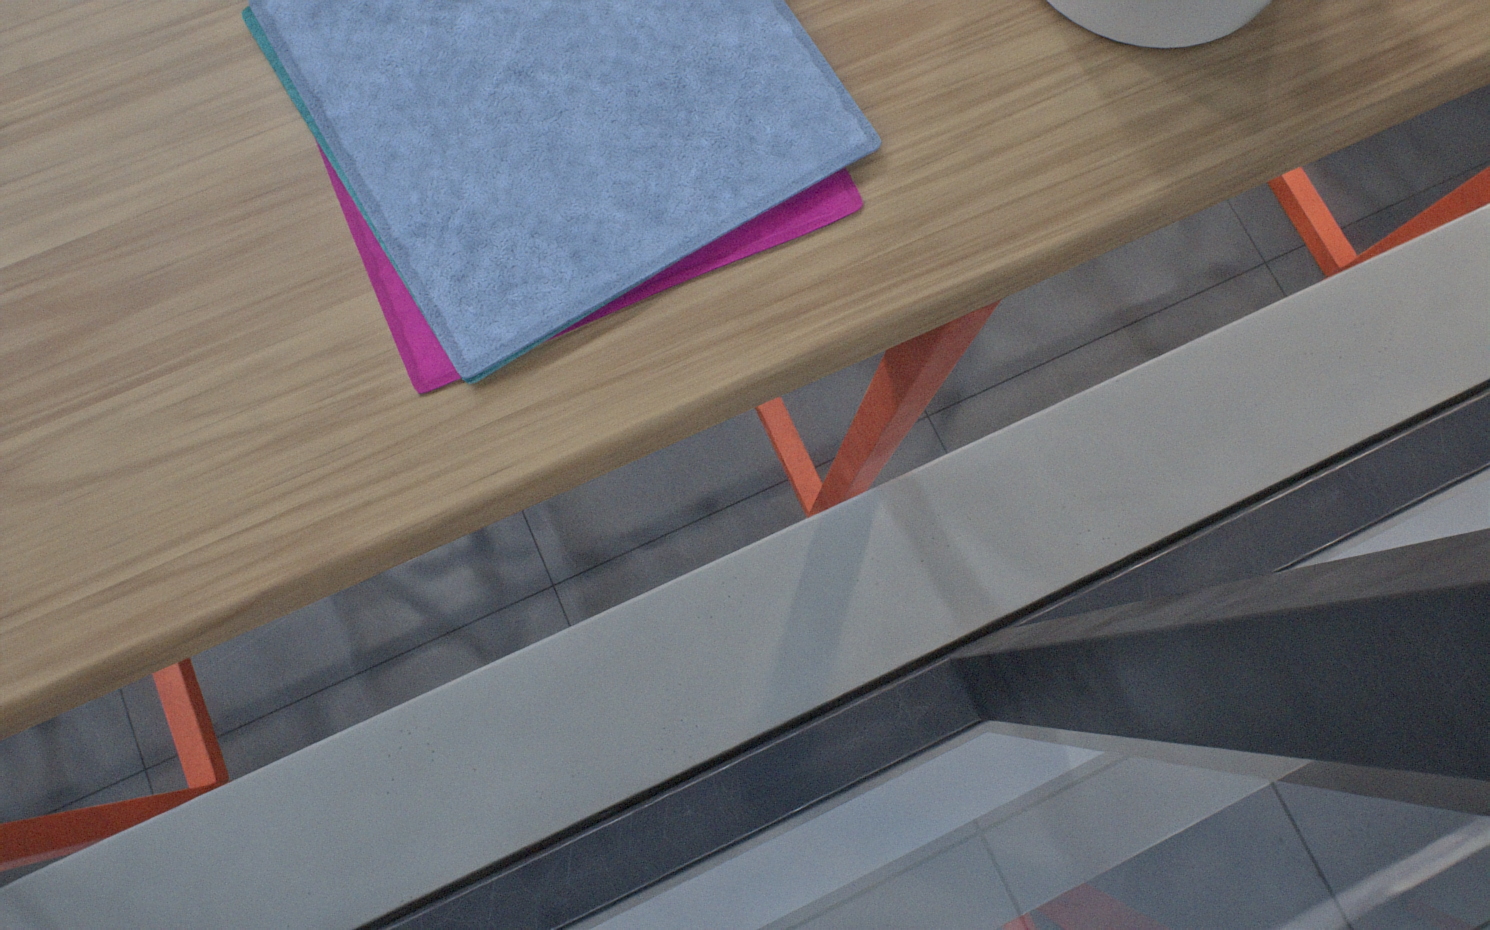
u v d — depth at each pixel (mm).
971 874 1293
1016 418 1438
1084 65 383
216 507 334
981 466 781
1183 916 1289
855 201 365
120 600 326
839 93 371
